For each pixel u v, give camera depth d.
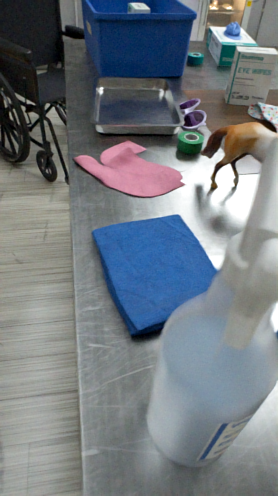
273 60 0.843
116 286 0.442
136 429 0.340
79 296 0.452
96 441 0.331
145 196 0.611
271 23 4.195
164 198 0.613
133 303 0.424
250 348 0.203
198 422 0.240
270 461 0.326
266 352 0.210
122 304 0.423
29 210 1.974
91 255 0.505
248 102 0.919
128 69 1.009
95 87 0.890
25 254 1.729
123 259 0.475
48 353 1.358
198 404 0.223
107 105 0.883
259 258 0.105
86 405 0.354
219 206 0.604
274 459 0.327
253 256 0.119
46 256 1.726
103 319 0.429
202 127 0.822
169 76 1.054
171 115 0.851
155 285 0.444
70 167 0.669
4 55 1.995
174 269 0.465
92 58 1.116
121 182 0.636
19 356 1.343
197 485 0.309
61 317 1.478
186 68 1.127
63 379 1.287
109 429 0.339
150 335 0.416
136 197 0.611
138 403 0.358
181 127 0.816
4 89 1.920
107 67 0.991
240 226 0.568
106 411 0.351
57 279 1.625
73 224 0.552
